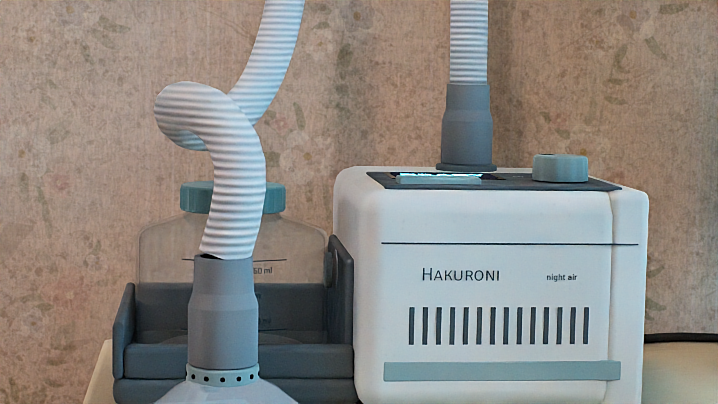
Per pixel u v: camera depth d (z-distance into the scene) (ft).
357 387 2.312
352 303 2.353
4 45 2.953
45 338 3.019
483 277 2.285
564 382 2.315
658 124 3.109
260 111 2.449
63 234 3.002
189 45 2.991
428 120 3.057
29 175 2.983
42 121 2.975
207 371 1.909
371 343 2.282
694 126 3.117
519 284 2.292
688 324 3.159
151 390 2.294
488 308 2.290
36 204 2.990
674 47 3.096
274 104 3.020
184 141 2.198
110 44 2.974
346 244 2.472
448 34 3.044
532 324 2.299
